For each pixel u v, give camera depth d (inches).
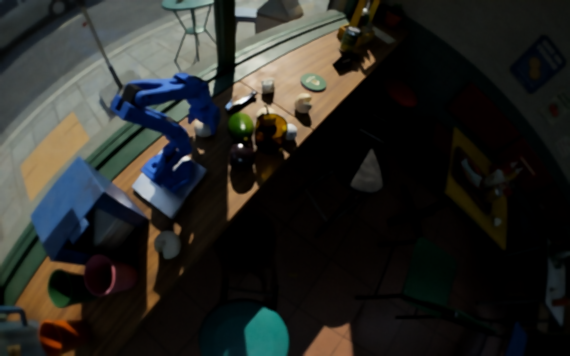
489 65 39.96
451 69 49.74
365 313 47.57
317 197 60.54
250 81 24.83
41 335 6.00
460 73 48.43
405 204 65.06
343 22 40.37
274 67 26.97
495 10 28.59
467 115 54.00
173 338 36.95
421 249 39.62
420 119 70.28
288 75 26.61
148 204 16.06
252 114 22.39
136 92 9.09
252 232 52.85
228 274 47.02
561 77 24.04
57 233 7.50
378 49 36.69
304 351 41.17
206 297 43.43
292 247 52.92
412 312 48.90
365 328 45.63
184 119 20.62
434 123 61.82
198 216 16.58
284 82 25.77
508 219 49.23
